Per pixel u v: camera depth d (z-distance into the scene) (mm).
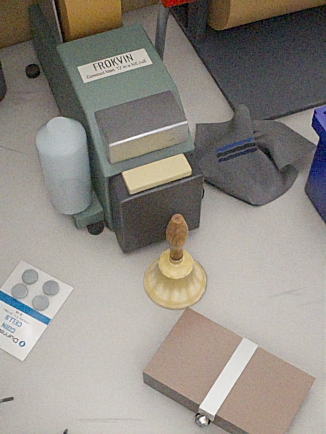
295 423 860
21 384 863
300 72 1140
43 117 1077
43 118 1076
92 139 850
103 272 949
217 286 949
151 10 1213
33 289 929
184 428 849
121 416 852
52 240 969
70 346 893
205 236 986
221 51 1153
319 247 988
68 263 953
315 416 866
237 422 814
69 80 873
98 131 848
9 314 908
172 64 1148
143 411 857
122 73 877
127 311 923
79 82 866
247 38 1173
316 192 993
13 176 1019
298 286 956
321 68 1148
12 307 914
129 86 866
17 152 1041
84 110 845
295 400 832
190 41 1168
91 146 874
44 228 978
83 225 964
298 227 1003
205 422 810
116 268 953
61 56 888
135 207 867
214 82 1132
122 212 865
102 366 883
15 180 1015
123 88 864
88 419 847
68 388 865
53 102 1093
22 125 1067
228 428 836
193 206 923
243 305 937
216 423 846
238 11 1042
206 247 978
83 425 843
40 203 998
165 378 836
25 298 921
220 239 985
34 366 876
